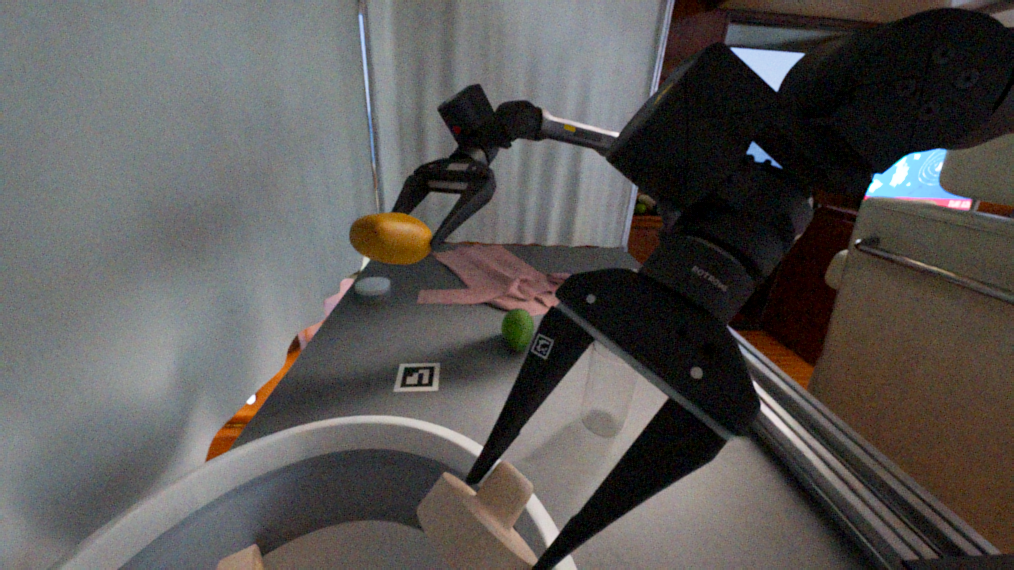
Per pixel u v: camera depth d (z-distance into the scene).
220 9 0.490
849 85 0.162
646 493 0.178
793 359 2.218
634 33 1.118
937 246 0.726
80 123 0.314
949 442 0.763
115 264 0.343
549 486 0.463
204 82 0.456
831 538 0.419
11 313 0.270
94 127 0.331
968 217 0.674
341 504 0.384
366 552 0.374
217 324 0.501
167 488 0.304
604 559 0.388
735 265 0.188
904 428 0.851
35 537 0.281
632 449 0.187
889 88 0.155
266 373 0.609
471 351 0.722
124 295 0.352
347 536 0.383
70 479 0.317
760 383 0.649
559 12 1.083
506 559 0.191
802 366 2.155
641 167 0.197
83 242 0.313
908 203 0.771
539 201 1.313
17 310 0.272
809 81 0.190
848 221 1.984
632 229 1.630
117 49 0.355
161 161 0.407
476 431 0.538
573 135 0.629
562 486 0.464
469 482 0.238
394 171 1.236
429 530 0.201
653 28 1.108
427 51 1.091
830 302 2.073
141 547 0.292
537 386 0.232
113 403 0.340
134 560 0.288
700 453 0.170
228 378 0.527
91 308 0.319
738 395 0.168
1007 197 0.627
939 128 0.158
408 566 0.365
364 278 1.012
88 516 0.333
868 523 0.400
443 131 1.197
